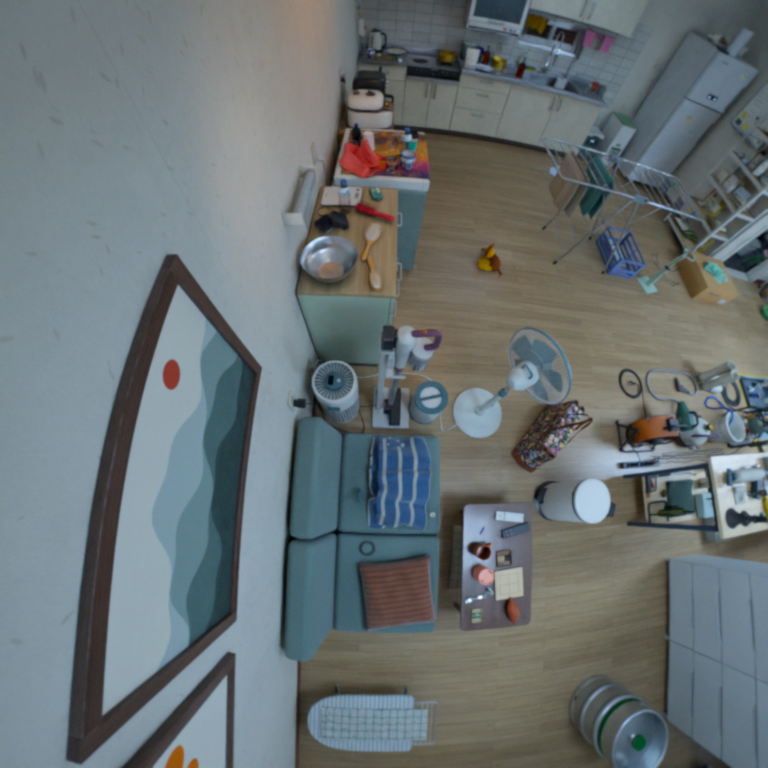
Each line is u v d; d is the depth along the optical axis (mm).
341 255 1435
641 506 1921
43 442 263
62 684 235
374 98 1777
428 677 1523
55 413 280
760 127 1922
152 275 446
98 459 348
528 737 1370
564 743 1345
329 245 1415
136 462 413
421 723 1266
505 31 2246
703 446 2098
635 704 1161
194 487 590
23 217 216
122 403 378
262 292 991
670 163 2928
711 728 1057
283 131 946
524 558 1535
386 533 1689
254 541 965
